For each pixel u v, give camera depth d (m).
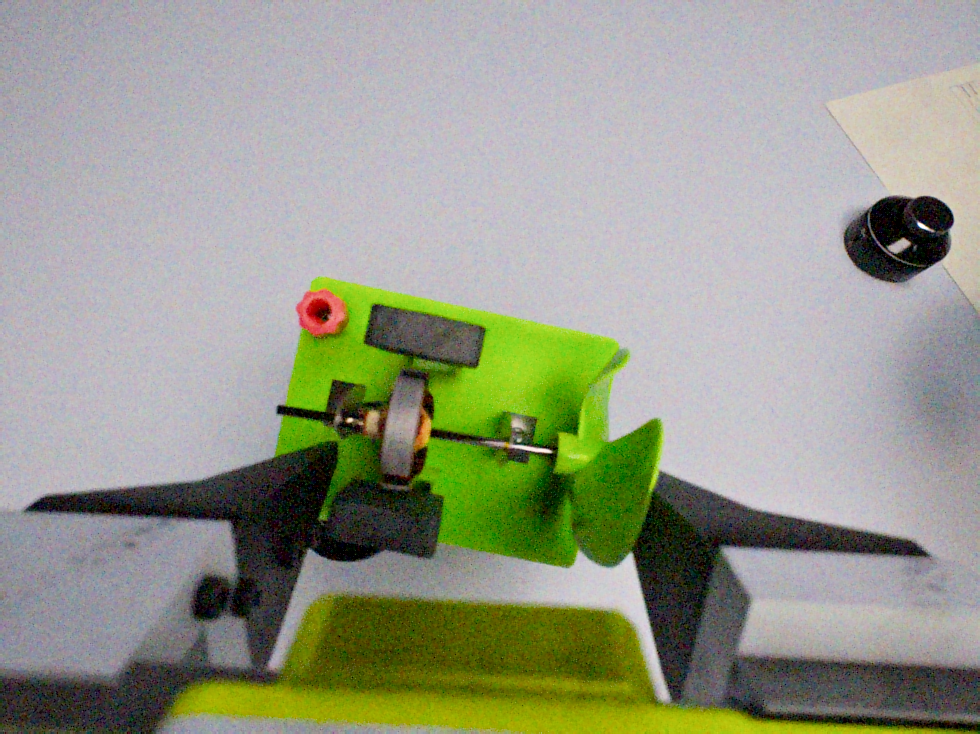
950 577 0.078
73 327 0.286
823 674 0.073
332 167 0.332
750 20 0.401
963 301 0.326
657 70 0.377
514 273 0.314
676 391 0.294
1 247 0.299
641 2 0.400
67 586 0.069
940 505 0.281
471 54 0.372
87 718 0.054
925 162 0.362
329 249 0.312
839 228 0.339
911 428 0.295
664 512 0.106
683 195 0.341
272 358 0.287
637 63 0.378
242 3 0.375
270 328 0.292
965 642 0.074
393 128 0.345
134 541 0.078
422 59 0.367
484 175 0.337
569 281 0.314
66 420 0.269
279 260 0.307
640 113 0.362
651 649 0.249
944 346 0.314
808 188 0.349
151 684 0.058
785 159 0.356
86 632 0.063
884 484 0.283
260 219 0.316
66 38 0.354
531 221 0.327
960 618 0.072
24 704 0.056
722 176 0.348
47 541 0.077
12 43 0.350
